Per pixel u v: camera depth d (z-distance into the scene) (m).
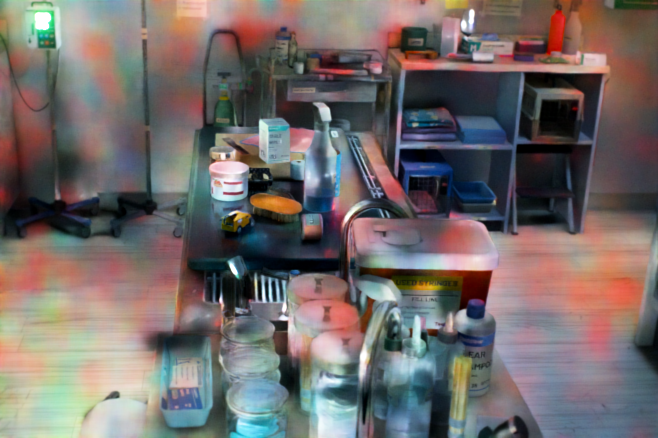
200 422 1.564
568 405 3.403
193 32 4.815
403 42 4.783
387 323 1.456
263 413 1.478
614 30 5.046
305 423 1.597
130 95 4.896
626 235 5.035
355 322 1.569
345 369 1.441
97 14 4.733
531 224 5.135
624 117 5.231
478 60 4.637
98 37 4.774
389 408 1.532
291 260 2.183
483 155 5.202
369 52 4.948
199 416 1.556
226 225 2.299
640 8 4.874
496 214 4.972
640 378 3.607
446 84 5.034
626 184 5.379
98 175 5.032
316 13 4.846
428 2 4.887
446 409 1.593
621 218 5.281
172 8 4.761
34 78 4.813
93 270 4.343
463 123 4.895
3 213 4.632
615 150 5.297
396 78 4.722
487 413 1.648
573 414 3.348
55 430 3.130
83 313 3.933
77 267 4.367
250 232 2.327
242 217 2.315
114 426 1.702
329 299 1.651
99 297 4.081
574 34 4.876
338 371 1.443
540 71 4.649
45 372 3.476
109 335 3.762
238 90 4.701
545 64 4.664
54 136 4.657
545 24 4.995
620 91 5.174
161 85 4.895
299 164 2.691
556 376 3.596
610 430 3.261
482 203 4.953
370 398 1.358
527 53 4.735
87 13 4.726
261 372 1.586
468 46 4.827
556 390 3.499
